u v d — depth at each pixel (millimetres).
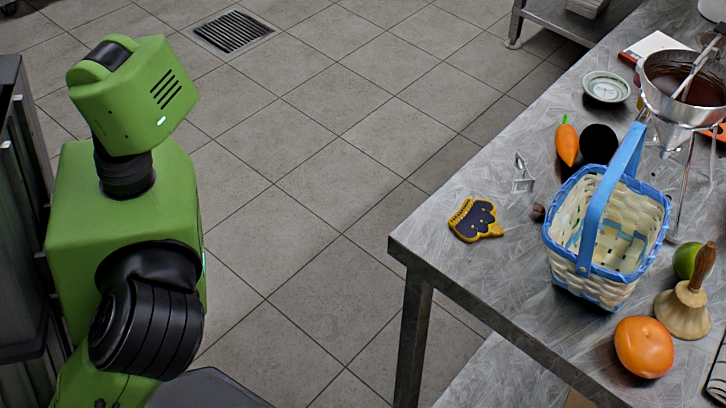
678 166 1352
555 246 1048
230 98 2741
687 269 1118
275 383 1871
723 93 1198
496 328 1094
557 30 2965
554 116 1444
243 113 2681
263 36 3072
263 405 1576
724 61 1646
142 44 884
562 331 1059
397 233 1178
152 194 952
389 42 3113
